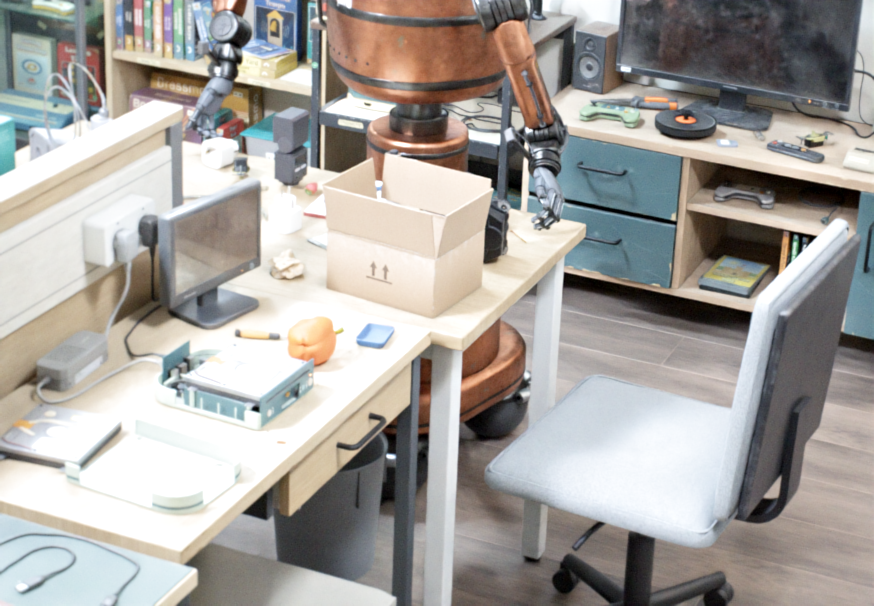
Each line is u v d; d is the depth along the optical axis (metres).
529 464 3.454
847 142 5.003
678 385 4.814
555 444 3.516
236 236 3.277
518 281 3.507
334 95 5.432
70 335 3.130
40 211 2.985
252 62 5.459
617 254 5.055
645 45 5.140
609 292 5.309
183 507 2.669
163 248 3.139
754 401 3.202
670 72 5.138
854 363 4.996
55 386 2.976
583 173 5.013
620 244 5.042
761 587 3.986
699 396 4.766
